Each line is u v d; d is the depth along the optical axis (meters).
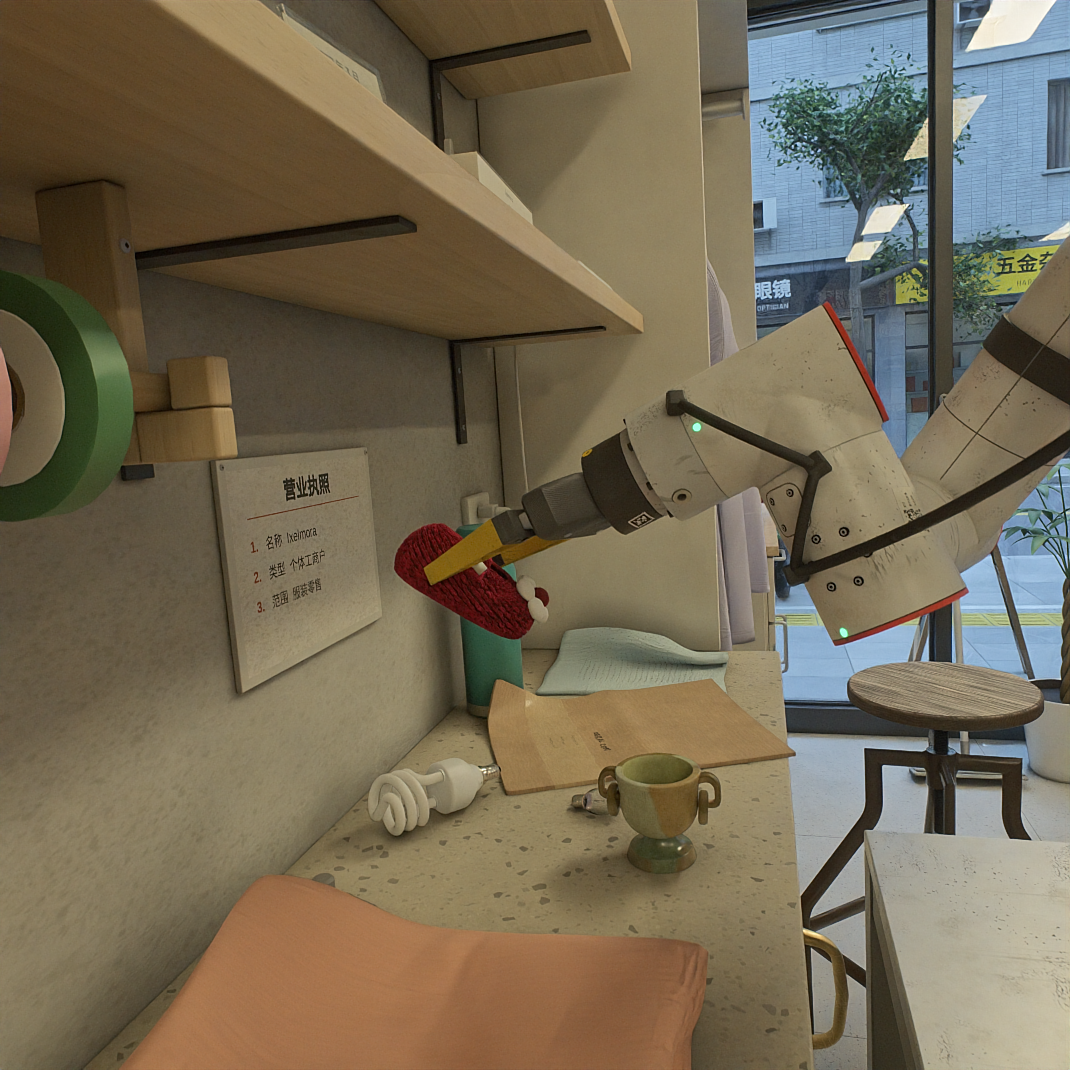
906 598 0.442
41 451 0.268
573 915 0.554
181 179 0.340
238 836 0.583
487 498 1.103
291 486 0.649
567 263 0.649
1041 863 0.611
